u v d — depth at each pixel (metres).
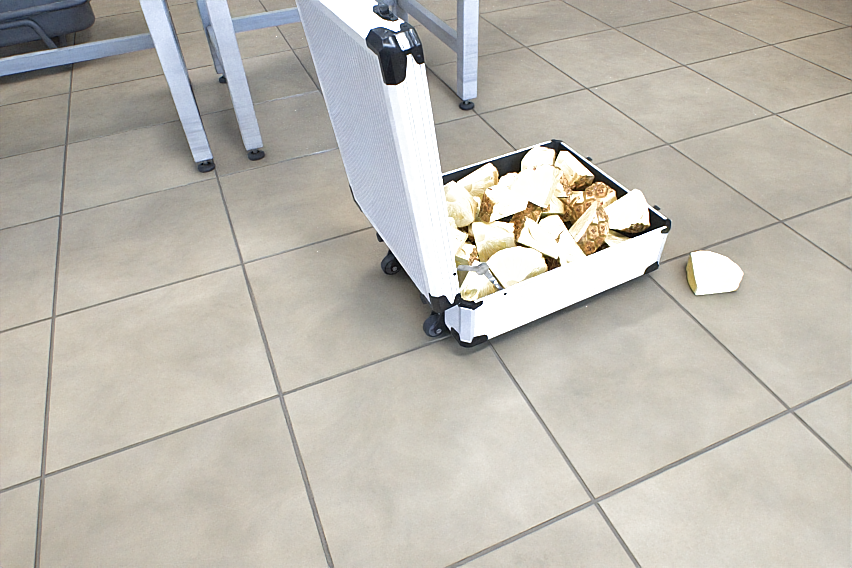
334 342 0.955
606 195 1.022
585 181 1.083
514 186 0.989
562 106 1.525
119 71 1.799
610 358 0.911
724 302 0.990
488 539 0.713
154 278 1.087
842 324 0.944
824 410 0.828
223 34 1.182
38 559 0.716
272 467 0.794
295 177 1.322
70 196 1.299
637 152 1.350
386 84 0.569
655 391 0.862
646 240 0.936
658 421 0.825
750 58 1.703
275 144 1.434
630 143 1.378
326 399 0.873
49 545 0.726
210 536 0.728
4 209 1.271
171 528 0.737
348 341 0.956
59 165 1.399
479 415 0.843
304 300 1.030
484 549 0.705
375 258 1.106
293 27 2.020
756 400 0.844
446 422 0.837
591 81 1.627
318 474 0.784
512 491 0.757
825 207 1.172
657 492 0.749
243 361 0.933
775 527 0.710
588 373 0.891
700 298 0.998
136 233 1.190
